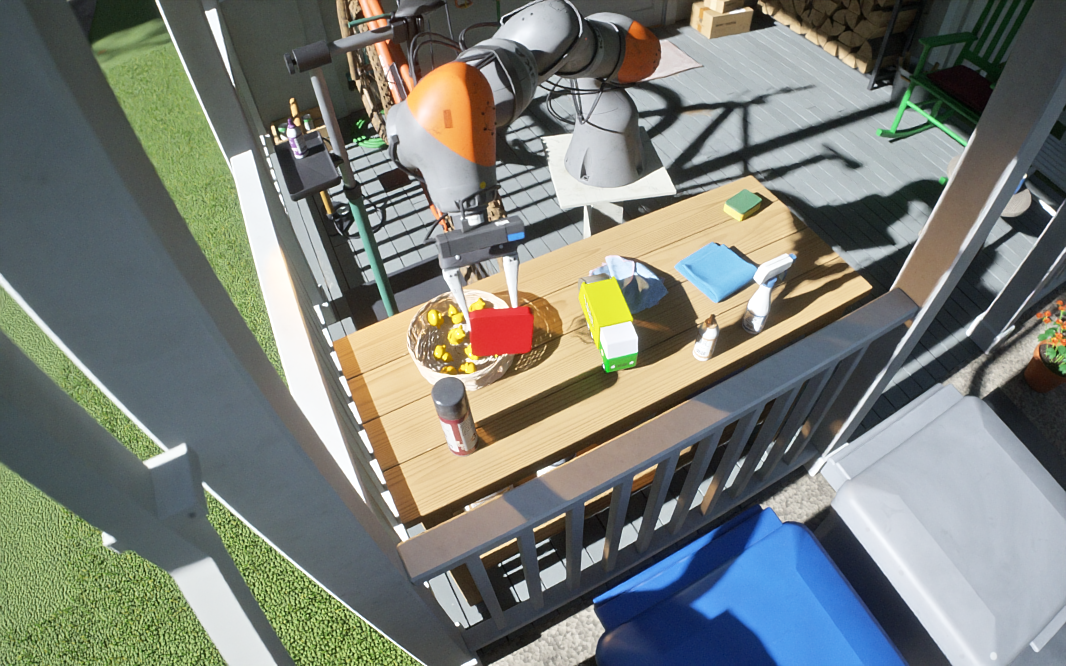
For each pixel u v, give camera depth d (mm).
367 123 3481
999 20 3557
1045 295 2449
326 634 1816
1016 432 2153
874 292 2603
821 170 3121
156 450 2227
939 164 3171
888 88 3659
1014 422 2180
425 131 807
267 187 1983
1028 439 2131
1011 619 964
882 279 2649
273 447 585
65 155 302
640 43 1361
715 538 1140
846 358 1527
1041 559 1021
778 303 1470
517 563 1958
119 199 339
